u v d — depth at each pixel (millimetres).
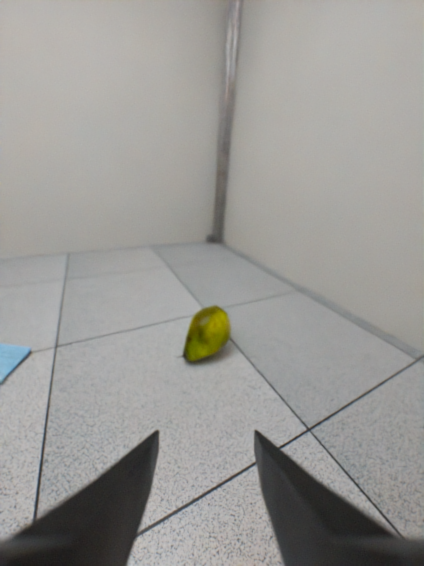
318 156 509
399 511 195
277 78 574
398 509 196
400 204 387
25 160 593
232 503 195
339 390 309
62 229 696
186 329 410
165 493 198
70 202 677
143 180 744
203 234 928
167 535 175
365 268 455
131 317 433
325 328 438
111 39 572
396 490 209
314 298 548
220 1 641
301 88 519
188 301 499
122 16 564
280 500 73
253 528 181
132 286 546
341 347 391
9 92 530
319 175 514
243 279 623
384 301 433
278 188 629
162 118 696
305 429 258
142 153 711
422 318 383
